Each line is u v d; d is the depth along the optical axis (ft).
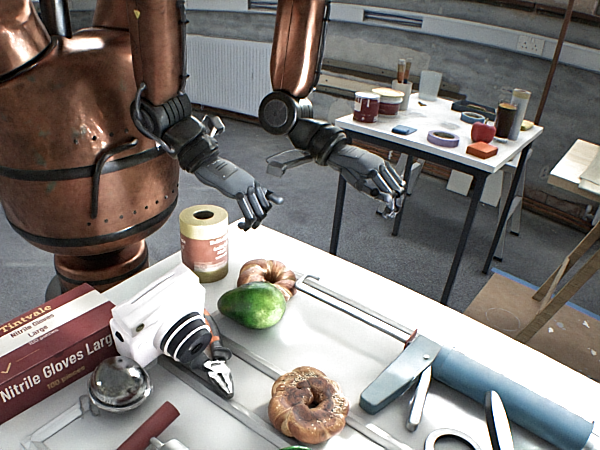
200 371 2.318
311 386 2.058
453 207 9.040
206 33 12.353
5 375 2.036
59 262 3.443
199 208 2.750
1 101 2.284
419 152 4.999
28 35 2.140
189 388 2.240
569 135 7.662
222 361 2.278
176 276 2.087
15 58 2.167
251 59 11.481
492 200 9.094
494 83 8.169
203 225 2.594
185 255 2.777
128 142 2.550
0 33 2.048
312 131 2.227
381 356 2.349
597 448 1.740
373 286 2.784
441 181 10.007
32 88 2.236
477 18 7.687
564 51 6.830
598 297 6.788
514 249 7.852
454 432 1.948
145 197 2.847
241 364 2.343
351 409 2.110
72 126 2.370
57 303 2.403
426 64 8.920
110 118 2.417
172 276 2.086
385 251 7.787
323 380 2.078
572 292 4.687
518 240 8.092
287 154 11.155
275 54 2.167
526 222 8.632
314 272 2.904
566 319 6.388
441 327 2.497
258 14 10.944
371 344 2.416
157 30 1.737
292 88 2.195
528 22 7.092
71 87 2.260
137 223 2.935
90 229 2.809
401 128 5.060
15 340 2.205
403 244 7.953
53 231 2.823
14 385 2.056
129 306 2.017
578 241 8.120
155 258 7.799
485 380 1.980
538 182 8.571
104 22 2.544
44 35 2.233
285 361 2.347
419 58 8.949
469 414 2.053
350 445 1.969
